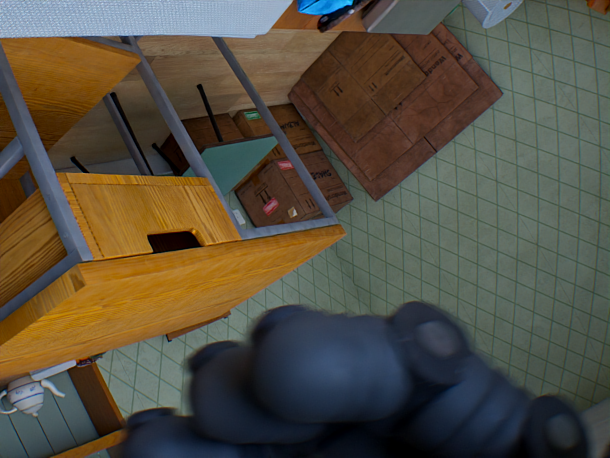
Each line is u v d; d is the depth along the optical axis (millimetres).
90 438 1964
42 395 1854
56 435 1909
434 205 2889
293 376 63
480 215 2698
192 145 1305
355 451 75
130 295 973
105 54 1310
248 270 1323
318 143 3353
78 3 617
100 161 2900
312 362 63
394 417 68
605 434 1732
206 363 79
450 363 67
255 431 73
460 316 2769
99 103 2452
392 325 70
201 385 76
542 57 2435
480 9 2331
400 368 65
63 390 2047
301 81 3238
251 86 1862
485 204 2678
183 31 756
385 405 65
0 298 948
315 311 71
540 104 2454
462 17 2730
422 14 1116
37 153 905
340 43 3020
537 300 2450
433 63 2747
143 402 2205
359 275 3240
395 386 65
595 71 2238
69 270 818
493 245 2643
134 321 1204
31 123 942
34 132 933
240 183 3103
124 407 2151
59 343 1059
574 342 2269
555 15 2371
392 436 70
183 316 1463
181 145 1307
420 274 2951
